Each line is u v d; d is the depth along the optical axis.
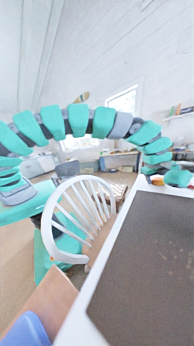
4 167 0.280
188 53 1.096
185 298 0.134
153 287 0.148
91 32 1.403
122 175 2.098
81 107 0.228
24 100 2.654
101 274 0.173
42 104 2.713
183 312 0.124
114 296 0.147
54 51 1.795
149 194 0.373
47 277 0.362
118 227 0.261
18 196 0.392
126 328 0.120
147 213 0.287
